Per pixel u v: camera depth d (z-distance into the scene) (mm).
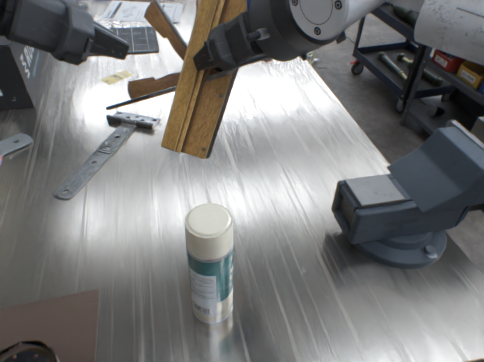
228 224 510
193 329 620
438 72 2247
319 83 1228
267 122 1061
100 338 609
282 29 423
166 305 649
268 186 870
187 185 866
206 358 588
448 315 653
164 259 717
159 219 789
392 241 721
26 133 993
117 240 748
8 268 700
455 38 317
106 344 602
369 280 695
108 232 762
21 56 1051
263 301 658
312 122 1065
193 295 598
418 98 2883
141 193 844
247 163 928
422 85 2736
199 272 543
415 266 713
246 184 873
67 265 705
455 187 657
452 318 649
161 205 818
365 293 676
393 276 703
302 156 953
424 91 2589
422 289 686
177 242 747
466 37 311
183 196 840
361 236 696
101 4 1674
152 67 1280
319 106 1127
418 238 725
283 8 407
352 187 691
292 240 757
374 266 718
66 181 862
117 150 953
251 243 749
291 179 889
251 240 754
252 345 604
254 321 632
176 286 676
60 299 653
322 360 591
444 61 2217
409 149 2423
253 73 1270
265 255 728
